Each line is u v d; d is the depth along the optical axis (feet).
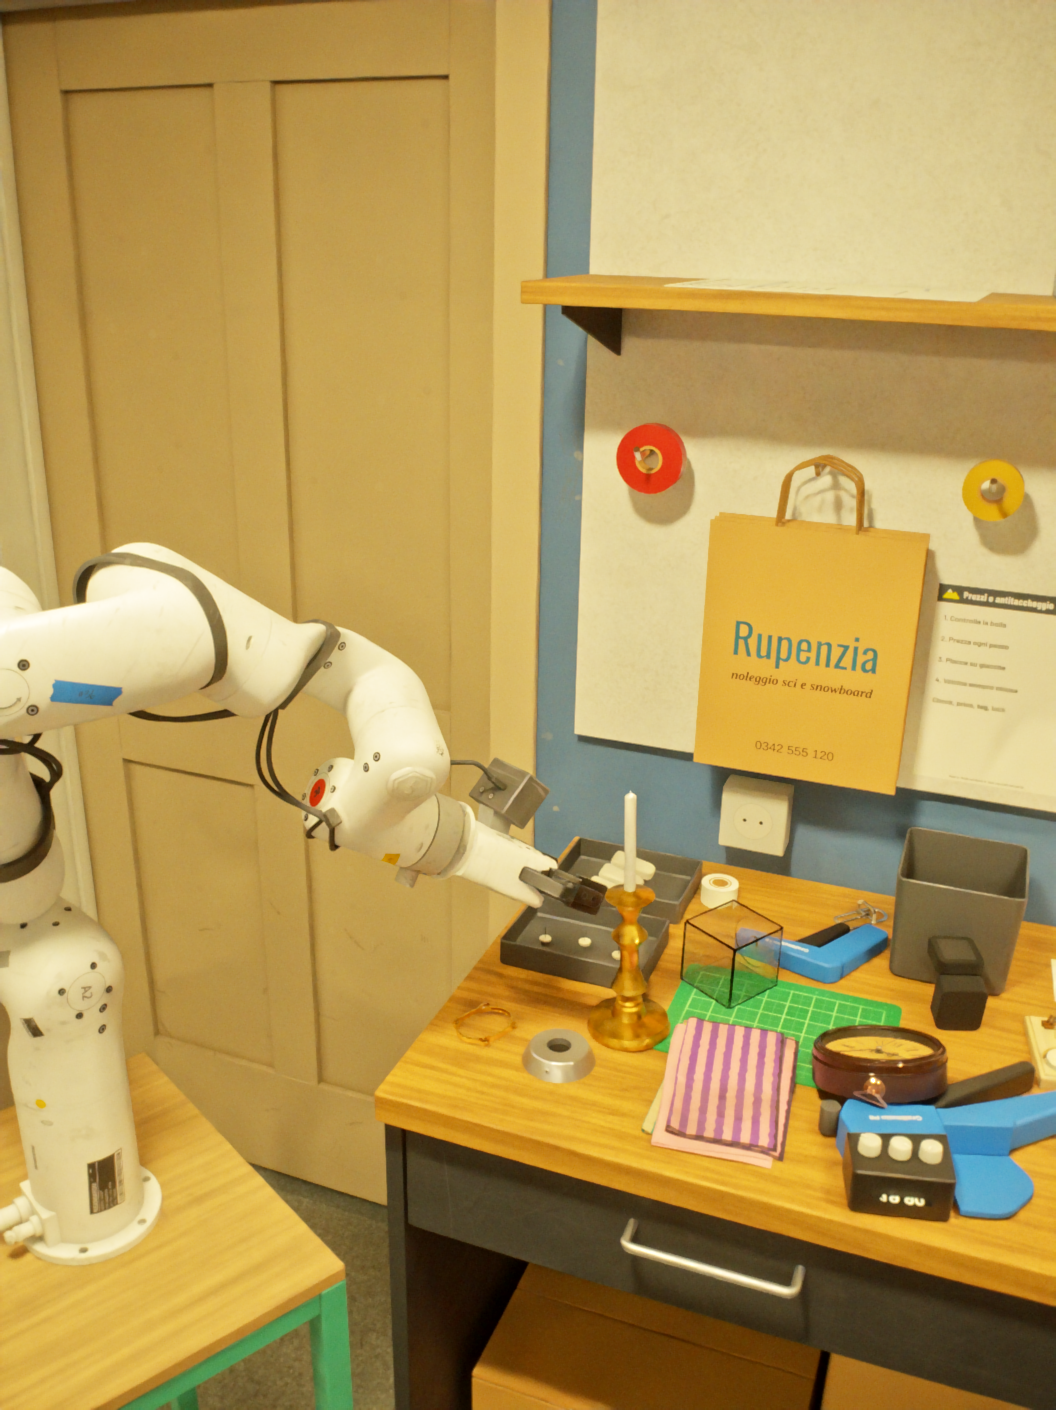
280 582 6.321
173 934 7.488
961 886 4.930
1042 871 5.010
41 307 6.305
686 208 4.611
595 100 4.600
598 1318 5.329
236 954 7.350
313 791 3.628
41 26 5.784
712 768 5.396
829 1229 3.568
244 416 6.081
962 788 4.954
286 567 6.279
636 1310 5.372
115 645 2.732
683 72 4.456
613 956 4.771
